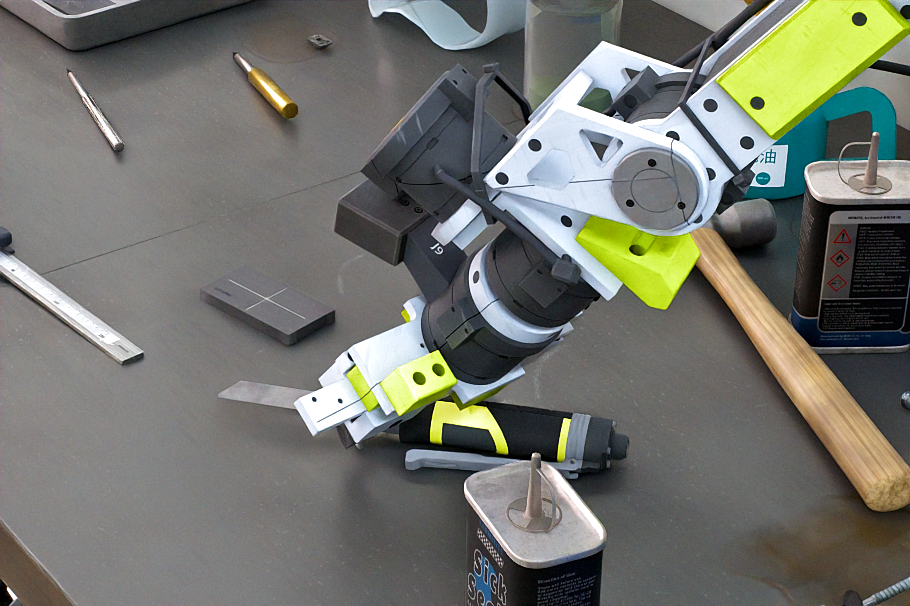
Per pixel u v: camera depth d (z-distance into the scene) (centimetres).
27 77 161.1
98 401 123.9
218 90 159.5
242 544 112.5
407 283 135.7
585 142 98.6
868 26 91.1
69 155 150.2
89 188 146.1
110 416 122.6
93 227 141.5
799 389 122.3
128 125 154.3
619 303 133.8
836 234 124.8
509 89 106.0
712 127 96.6
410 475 118.0
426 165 103.3
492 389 112.9
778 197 145.3
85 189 146.0
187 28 169.0
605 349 129.2
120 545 112.4
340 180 147.4
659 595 109.3
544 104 106.4
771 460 119.5
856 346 128.9
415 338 111.5
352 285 135.4
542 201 100.9
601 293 102.9
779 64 93.4
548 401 124.3
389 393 108.6
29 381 125.6
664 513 115.2
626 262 102.3
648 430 121.9
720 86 95.4
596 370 127.2
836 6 91.1
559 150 105.3
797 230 142.0
